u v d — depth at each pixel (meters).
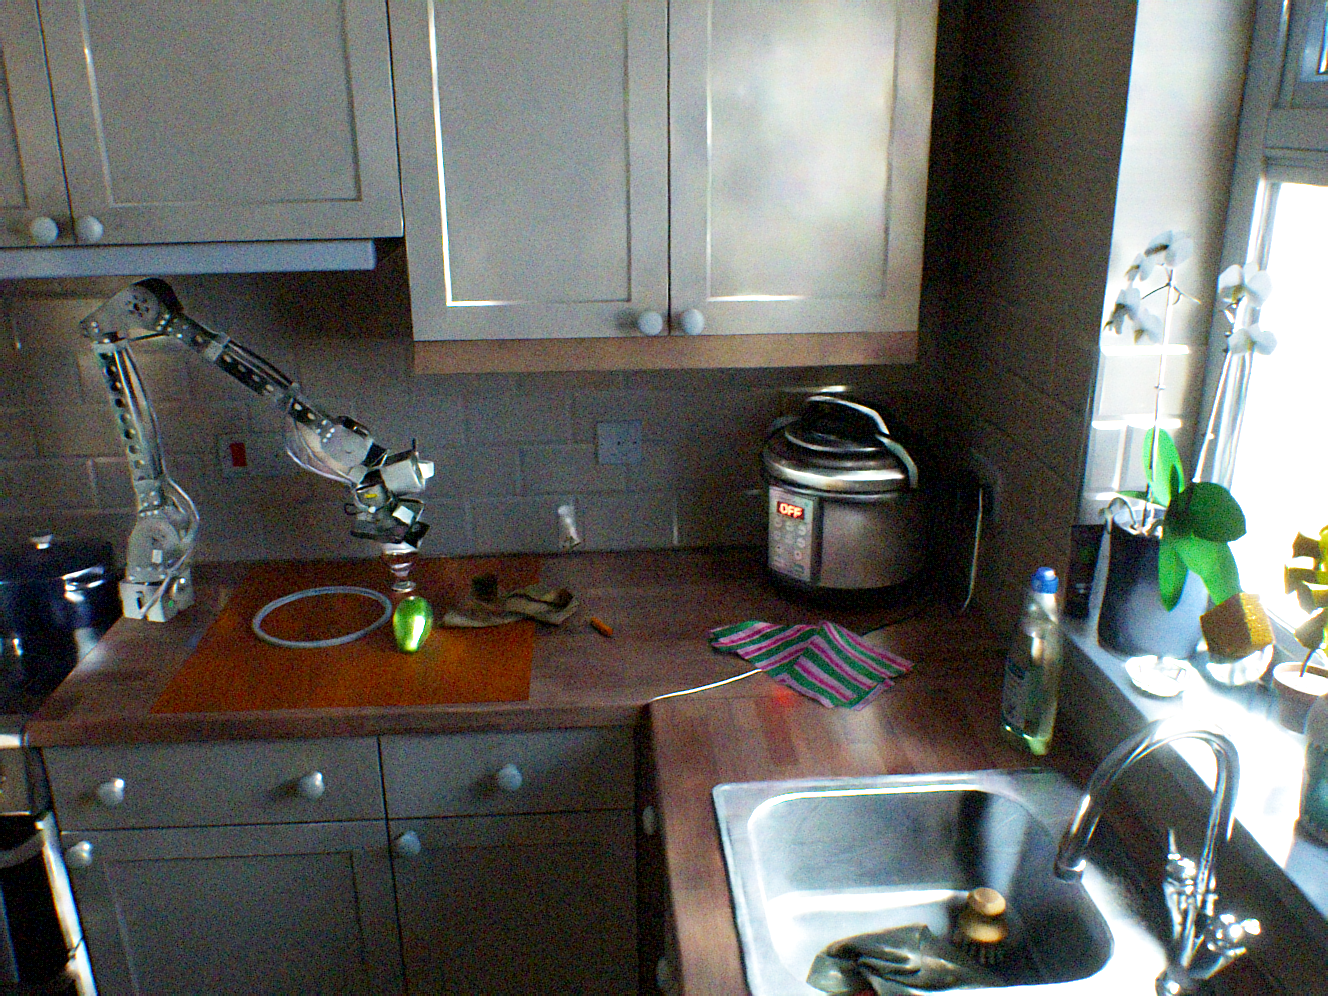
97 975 1.746
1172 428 1.481
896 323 1.745
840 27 1.598
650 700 1.621
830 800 1.398
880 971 1.267
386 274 1.970
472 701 1.624
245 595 1.986
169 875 1.698
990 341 1.815
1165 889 1.067
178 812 1.655
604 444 2.094
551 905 1.764
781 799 1.388
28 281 1.930
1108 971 1.096
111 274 1.670
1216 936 0.983
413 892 1.731
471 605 1.897
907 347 1.768
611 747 1.667
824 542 1.864
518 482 2.118
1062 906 1.263
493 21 1.564
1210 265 1.416
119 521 2.088
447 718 1.609
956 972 1.290
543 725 1.624
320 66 1.568
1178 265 1.413
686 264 1.692
